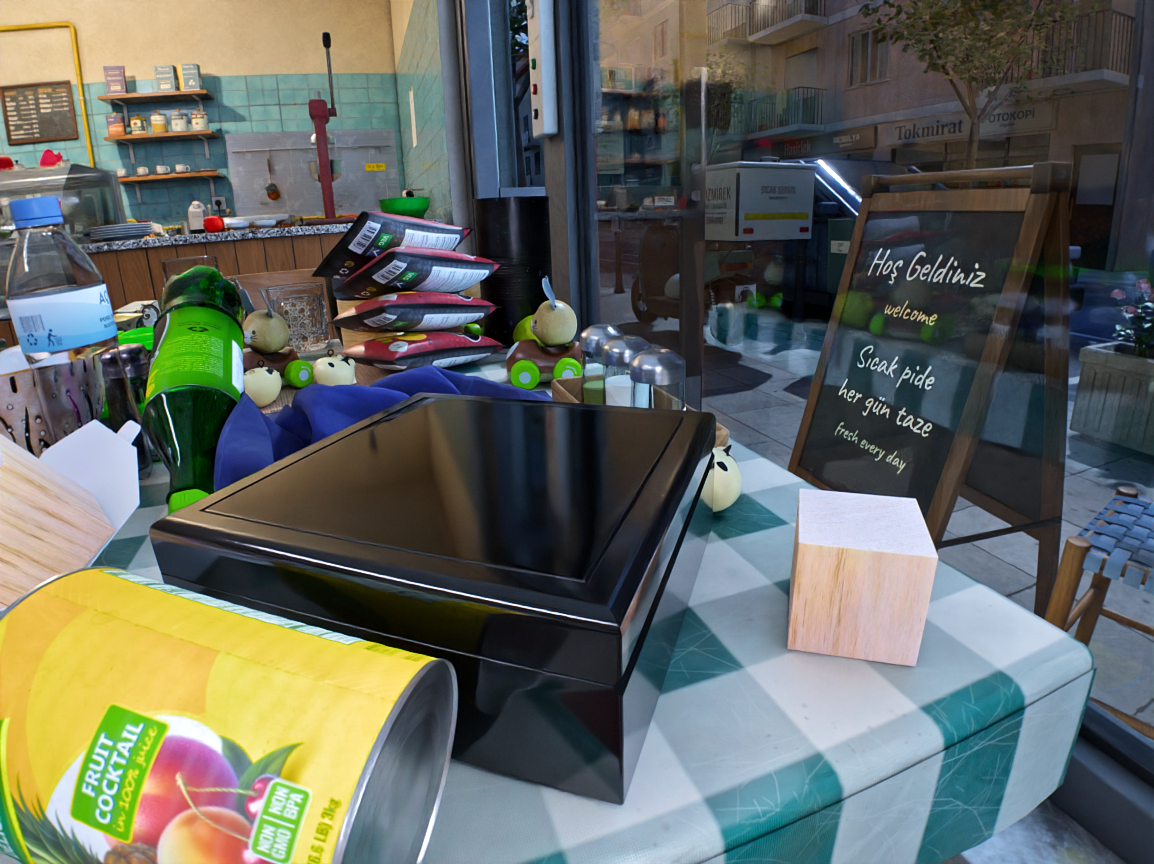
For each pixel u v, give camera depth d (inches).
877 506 9.88
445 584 6.73
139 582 5.93
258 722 4.55
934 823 8.22
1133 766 14.29
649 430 11.32
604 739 6.53
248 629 5.46
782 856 7.04
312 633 5.71
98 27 133.64
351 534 7.81
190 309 16.39
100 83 137.42
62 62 132.91
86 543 8.80
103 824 4.12
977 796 8.43
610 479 9.26
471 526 7.96
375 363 26.38
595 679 6.30
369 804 4.49
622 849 6.42
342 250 26.31
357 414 17.62
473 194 88.74
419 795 5.85
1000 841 14.95
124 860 4.08
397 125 165.63
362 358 26.34
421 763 5.75
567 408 12.79
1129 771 14.42
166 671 4.79
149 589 5.80
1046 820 15.34
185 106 146.05
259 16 146.06
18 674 4.58
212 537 7.87
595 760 6.68
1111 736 15.11
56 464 11.87
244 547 7.66
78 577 5.63
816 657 9.30
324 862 4.00
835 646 9.24
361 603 7.12
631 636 6.45
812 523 9.44
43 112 134.16
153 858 4.06
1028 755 8.69
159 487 16.35
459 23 81.86
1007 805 8.88
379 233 25.93
